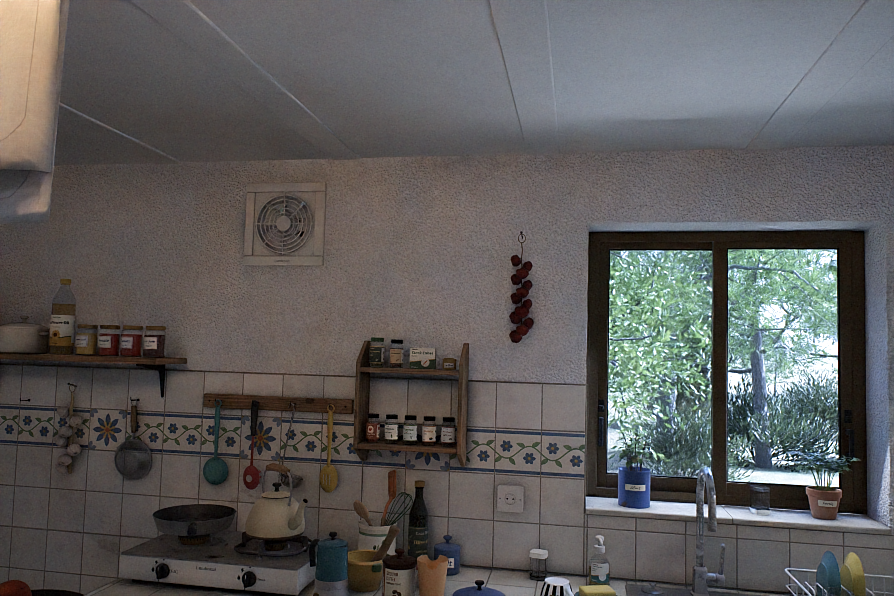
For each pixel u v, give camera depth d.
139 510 2.663
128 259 2.757
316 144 2.425
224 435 2.620
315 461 2.547
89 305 2.774
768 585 2.241
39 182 0.875
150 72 1.841
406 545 2.465
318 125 2.217
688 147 2.363
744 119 2.073
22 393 2.790
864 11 1.402
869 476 2.357
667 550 2.304
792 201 2.318
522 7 1.425
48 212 0.870
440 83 1.860
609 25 1.507
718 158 2.370
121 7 1.488
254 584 2.068
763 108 1.977
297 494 2.551
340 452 2.532
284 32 1.584
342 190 2.612
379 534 2.329
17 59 0.874
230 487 2.601
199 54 1.701
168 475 2.650
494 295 2.478
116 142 2.470
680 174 2.390
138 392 2.697
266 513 2.175
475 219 2.510
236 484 2.597
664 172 2.399
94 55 1.742
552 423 2.401
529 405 2.419
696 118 2.076
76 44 1.680
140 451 2.678
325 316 2.590
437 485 2.459
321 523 2.527
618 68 1.730
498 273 2.481
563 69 1.745
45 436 2.758
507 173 2.499
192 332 2.684
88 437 2.725
